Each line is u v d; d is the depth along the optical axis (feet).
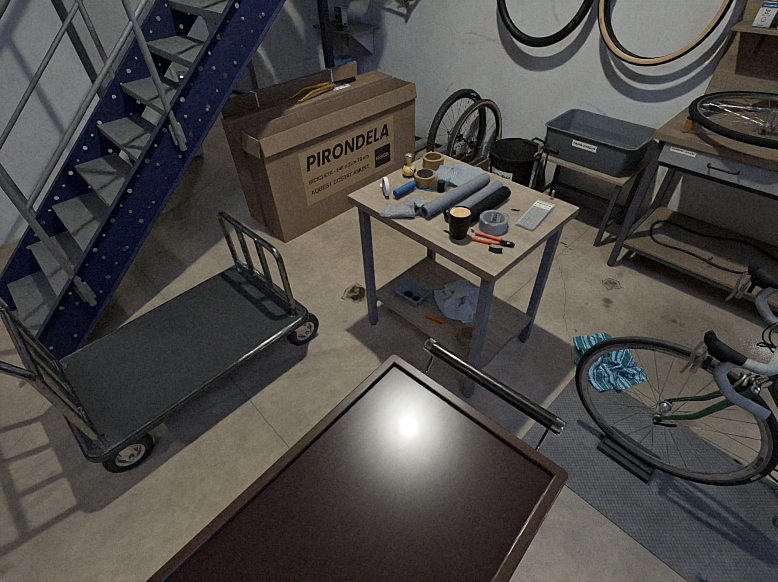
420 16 11.573
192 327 6.846
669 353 4.668
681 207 9.230
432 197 5.987
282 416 6.670
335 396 6.904
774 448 4.330
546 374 7.071
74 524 5.604
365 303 8.463
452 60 11.542
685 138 6.786
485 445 3.078
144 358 6.408
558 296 8.413
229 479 5.969
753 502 5.490
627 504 5.526
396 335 7.817
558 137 8.914
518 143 10.942
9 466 6.226
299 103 9.707
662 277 8.711
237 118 9.164
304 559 2.586
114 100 8.166
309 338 7.709
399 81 10.840
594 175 8.686
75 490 5.933
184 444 6.382
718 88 7.714
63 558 5.313
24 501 5.847
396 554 2.589
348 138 9.850
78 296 7.129
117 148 8.595
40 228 6.192
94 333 8.126
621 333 7.661
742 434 6.185
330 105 9.884
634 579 4.940
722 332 7.595
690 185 8.888
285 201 9.442
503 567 2.485
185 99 6.810
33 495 5.903
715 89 7.752
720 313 7.930
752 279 4.283
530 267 9.090
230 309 7.120
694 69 7.872
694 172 7.010
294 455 3.034
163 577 2.510
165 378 6.121
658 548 5.148
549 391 6.830
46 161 10.230
